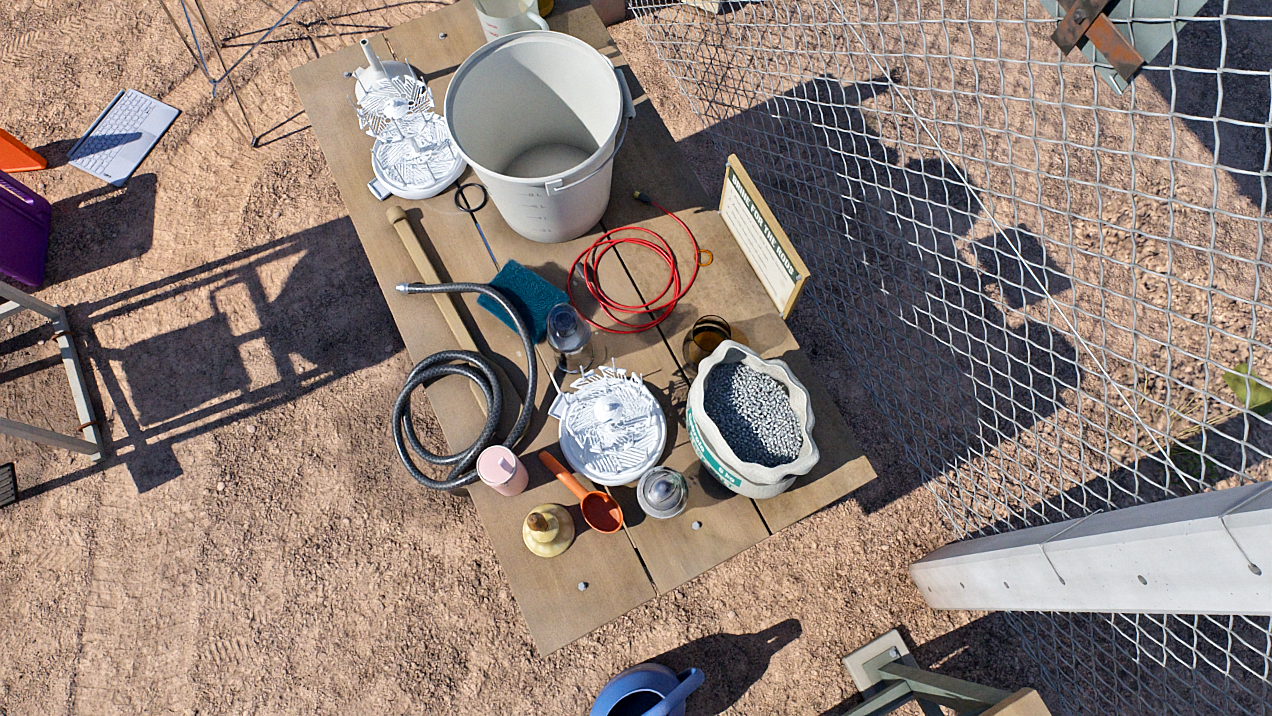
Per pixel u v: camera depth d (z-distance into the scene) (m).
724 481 1.109
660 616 1.771
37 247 2.038
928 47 2.277
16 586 1.795
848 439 1.189
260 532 1.833
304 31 2.143
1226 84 2.233
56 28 2.304
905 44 2.281
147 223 2.095
